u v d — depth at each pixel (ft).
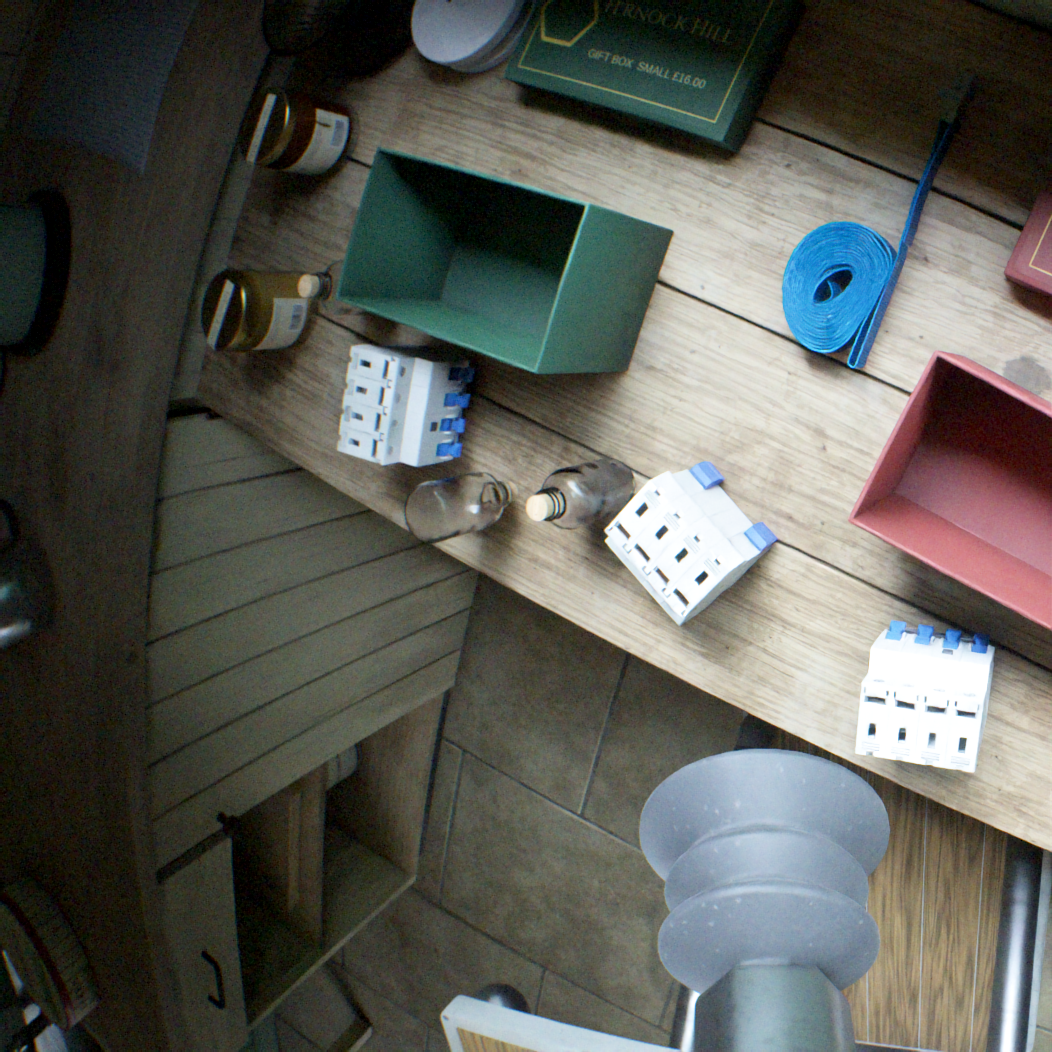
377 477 1.889
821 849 0.249
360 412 1.576
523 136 1.675
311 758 3.422
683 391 1.826
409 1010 5.849
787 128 1.681
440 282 1.735
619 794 5.203
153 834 2.333
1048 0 1.465
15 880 2.357
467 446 1.865
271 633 2.860
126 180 1.558
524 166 1.694
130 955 2.338
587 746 5.121
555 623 4.921
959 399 1.806
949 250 1.740
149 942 2.306
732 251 1.747
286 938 3.985
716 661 1.981
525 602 4.894
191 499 2.157
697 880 0.240
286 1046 6.184
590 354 1.619
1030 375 1.802
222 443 2.224
